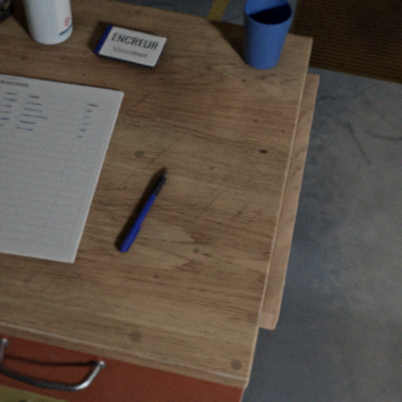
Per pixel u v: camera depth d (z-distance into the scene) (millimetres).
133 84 1072
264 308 884
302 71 1107
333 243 1991
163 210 937
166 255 896
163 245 905
